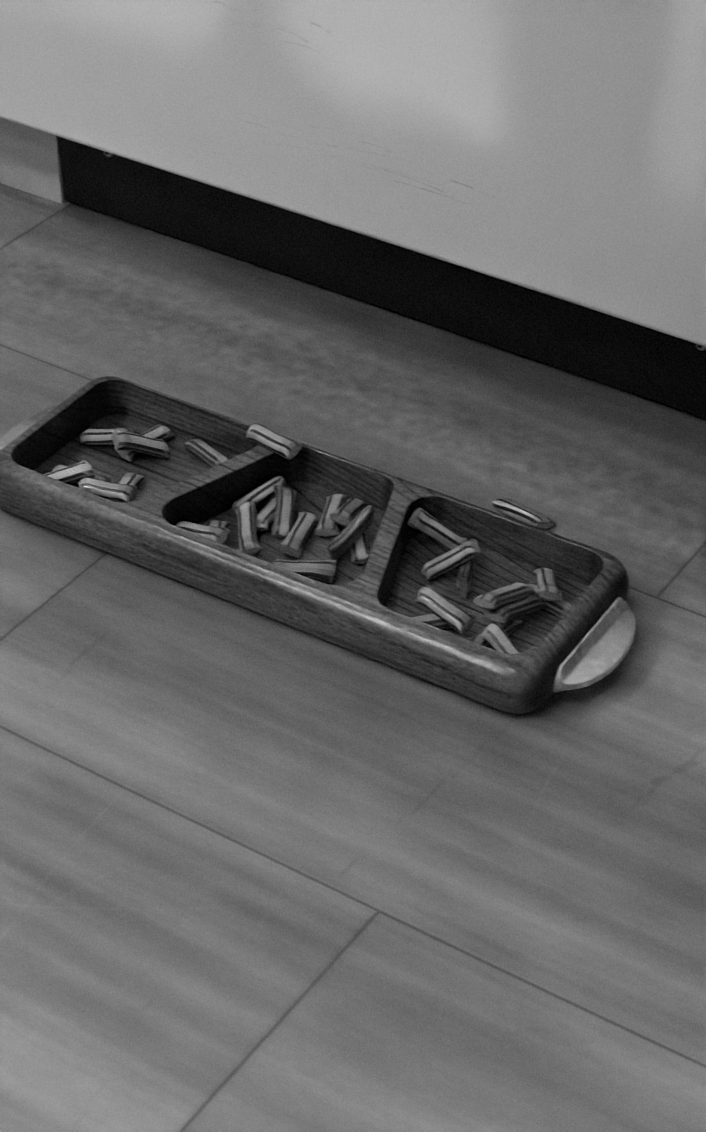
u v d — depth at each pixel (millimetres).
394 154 1392
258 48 1409
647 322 1349
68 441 1428
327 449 1444
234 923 1113
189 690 1255
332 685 1259
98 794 1188
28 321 1571
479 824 1170
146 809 1179
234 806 1181
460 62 1325
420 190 1395
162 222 1655
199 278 1618
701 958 1094
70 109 1534
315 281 1598
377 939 1105
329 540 1346
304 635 1294
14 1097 1025
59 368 1522
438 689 1256
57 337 1554
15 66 1543
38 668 1271
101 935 1107
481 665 1218
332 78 1387
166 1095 1026
